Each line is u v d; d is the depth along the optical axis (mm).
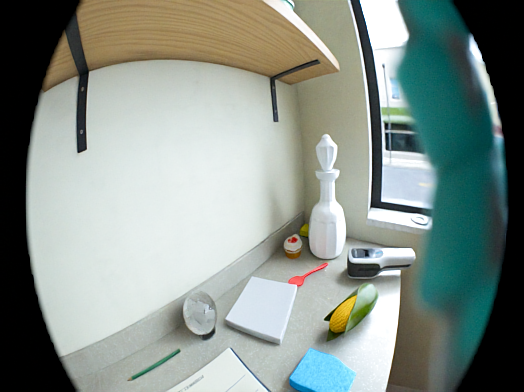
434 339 314
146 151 257
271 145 537
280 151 576
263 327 299
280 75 477
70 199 131
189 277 350
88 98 137
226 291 423
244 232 478
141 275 258
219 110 378
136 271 249
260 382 207
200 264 373
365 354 207
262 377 217
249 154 468
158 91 256
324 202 492
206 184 373
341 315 255
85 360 95
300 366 207
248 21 217
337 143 574
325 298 362
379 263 346
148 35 159
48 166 78
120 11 79
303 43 300
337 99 529
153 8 115
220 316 351
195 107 328
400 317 465
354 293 283
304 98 624
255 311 339
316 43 305
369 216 532
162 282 296
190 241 350
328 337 262
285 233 617
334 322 255
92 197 173
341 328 246
